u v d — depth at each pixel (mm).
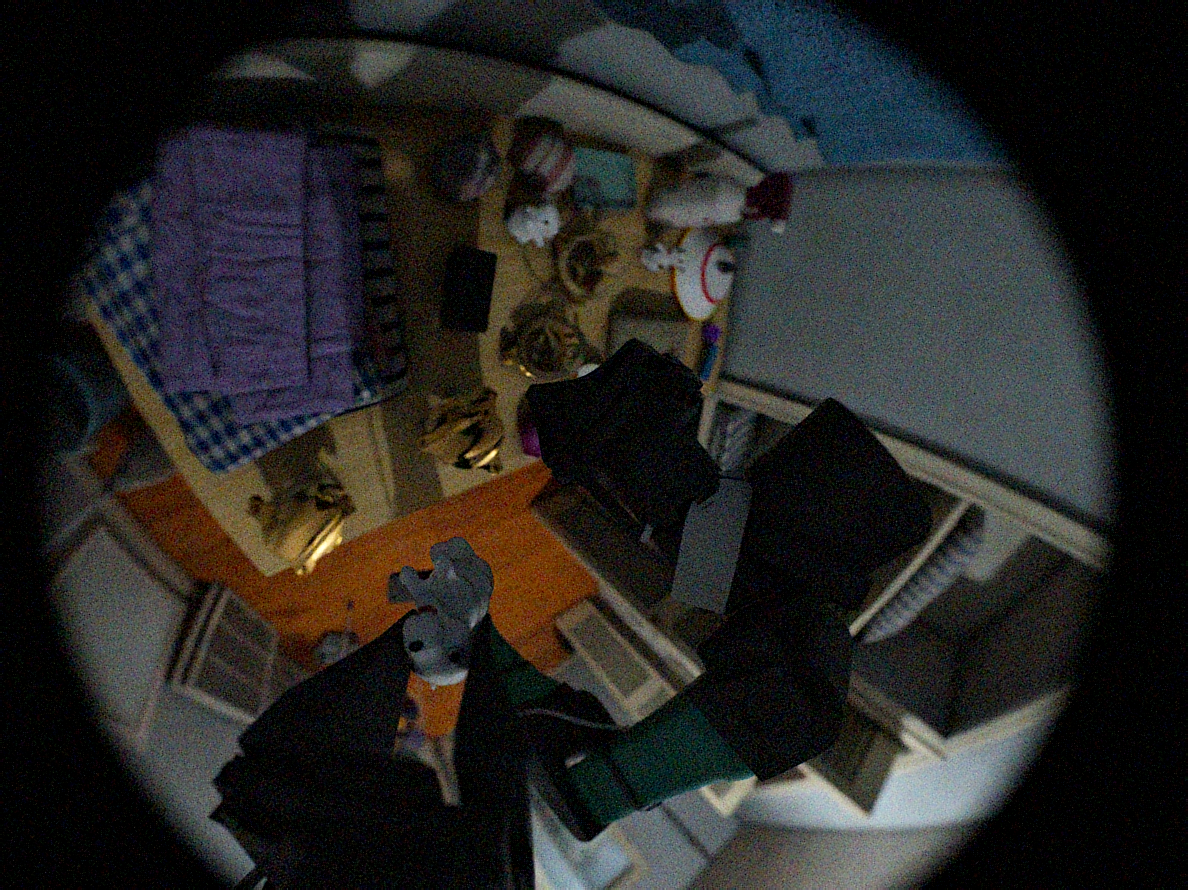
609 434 157
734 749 109
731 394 813
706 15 74
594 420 175
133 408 537
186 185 100
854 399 555
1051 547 404
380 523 422
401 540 1410
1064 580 351
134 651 446
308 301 192
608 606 2841
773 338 660
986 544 565
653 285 528
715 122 313
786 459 113
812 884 684
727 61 135
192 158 91
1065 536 247
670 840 1714
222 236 130
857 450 90
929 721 520
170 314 134
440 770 2178
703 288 548
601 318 497
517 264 375
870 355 494
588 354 517
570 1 123
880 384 497
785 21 65
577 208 378
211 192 111
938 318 362
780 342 650
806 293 551
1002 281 253
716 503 139
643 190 418
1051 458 260
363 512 398
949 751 450
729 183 324
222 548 877
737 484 142
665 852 1638
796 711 88
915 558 530
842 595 92
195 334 151
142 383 173
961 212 258
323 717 64
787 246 535
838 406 99
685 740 133
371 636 1525
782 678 91
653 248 488
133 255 103
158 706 445
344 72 132
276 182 132
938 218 292
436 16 121
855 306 480
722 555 130
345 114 180
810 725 83
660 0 83
